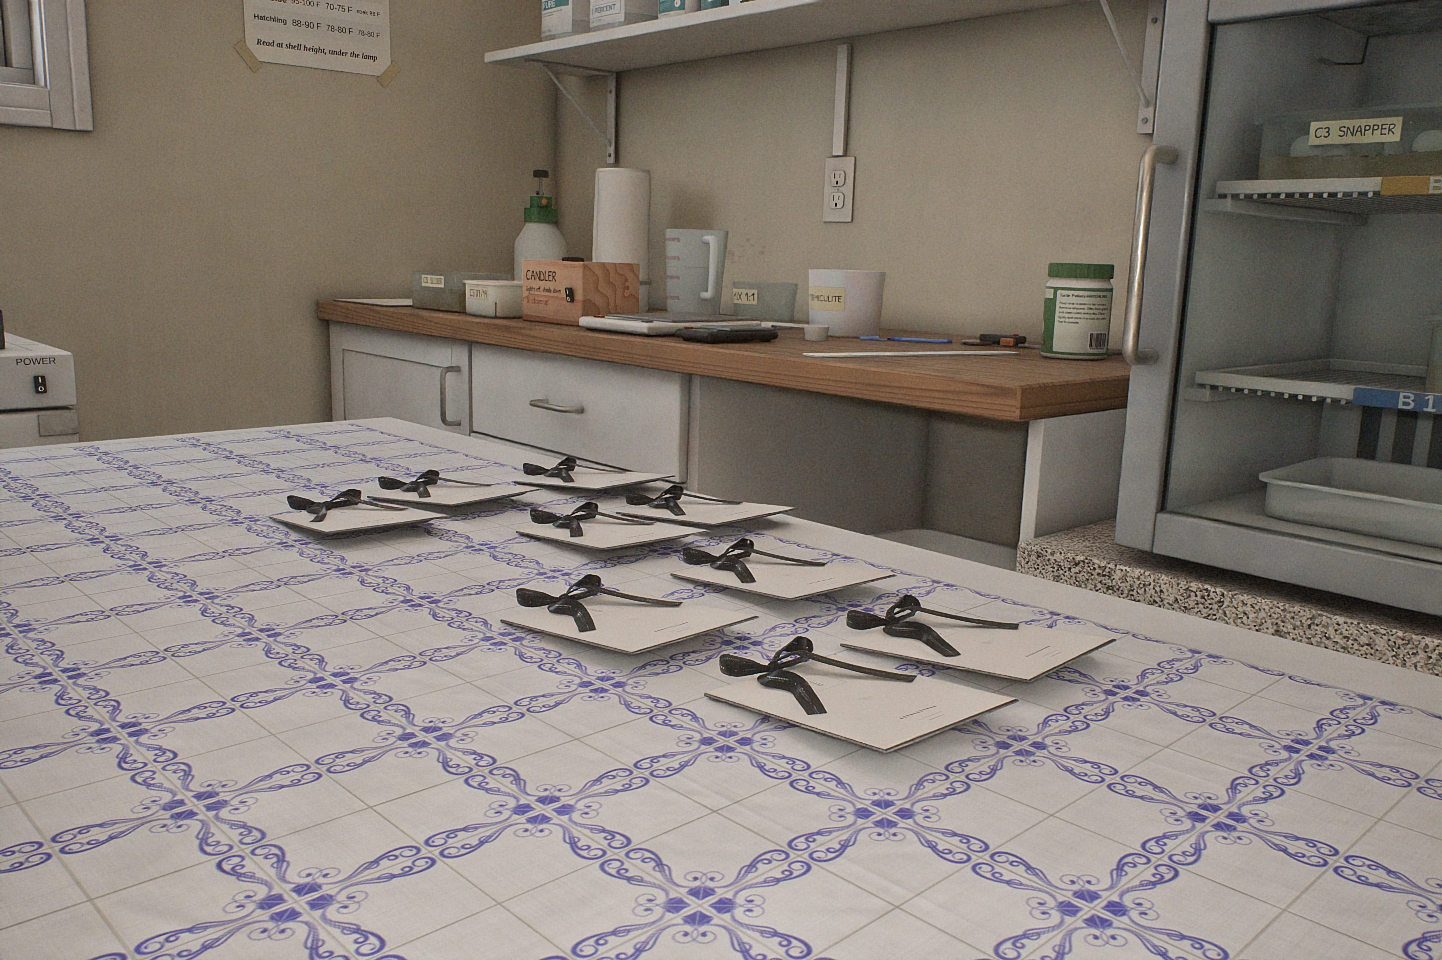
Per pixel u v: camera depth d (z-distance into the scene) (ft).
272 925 1.544
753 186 7.424
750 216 7.472
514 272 8.379
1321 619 3.198
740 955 1.509
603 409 5.706
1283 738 2.261
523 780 1.984
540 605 2.883
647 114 8.117
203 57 7.147
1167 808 1.955
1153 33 5.340
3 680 2.354
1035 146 5.907
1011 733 2.245
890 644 2.663
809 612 2.964
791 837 1.819
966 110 6.188
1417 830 1.905
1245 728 2.304
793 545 3.640
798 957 1.509
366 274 8.081
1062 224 5.841
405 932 1.537
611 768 2.040
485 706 2.297
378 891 1.632
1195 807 1.961
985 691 2.307
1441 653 2.986
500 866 1.708
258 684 2.374
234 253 7.457
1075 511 4.201
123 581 3.048
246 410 7.669
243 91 7.337
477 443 5.345
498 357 6.369
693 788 1.974
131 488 4.162
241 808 1.857
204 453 4.873
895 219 6.614
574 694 2.373
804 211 7.122
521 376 6.219
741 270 7.586
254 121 7.411
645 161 8.187
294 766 2.010
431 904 1.604
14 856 1.694
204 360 7.438
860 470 6.119
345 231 7.930
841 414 5.945
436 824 1.825
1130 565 3.641
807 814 1.895
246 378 7.636
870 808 1.922
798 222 7.169
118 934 1.513
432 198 8.325
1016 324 6.099
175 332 7.292
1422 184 3.083
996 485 6.173
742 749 2.135
